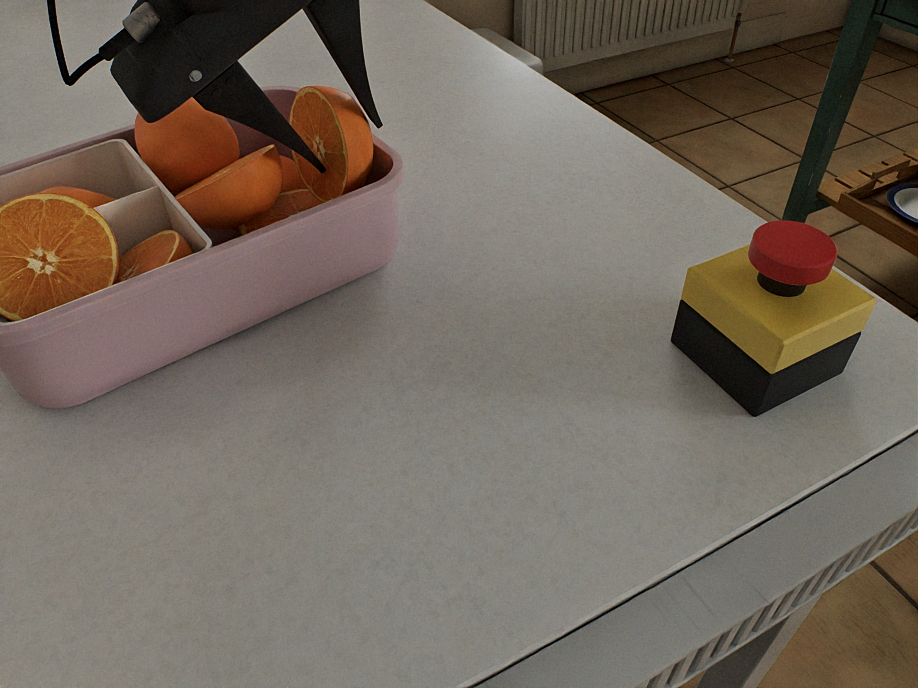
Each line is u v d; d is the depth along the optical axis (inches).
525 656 11.00
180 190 17.68
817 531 12.44
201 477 13.45
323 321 16.69
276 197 16.58
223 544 12.37
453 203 20.36
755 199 83.14
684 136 94.95
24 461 13.79
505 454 13.72
